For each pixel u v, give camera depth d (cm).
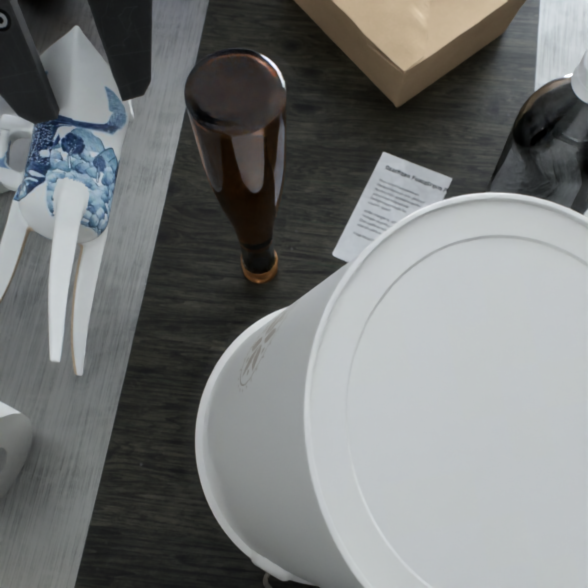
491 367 27.9
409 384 26.7
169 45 64.8
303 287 56.8
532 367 28.5
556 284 29.4
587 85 40.8
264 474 31.1
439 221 28.1
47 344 55.6
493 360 28.0
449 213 28.3
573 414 28.7
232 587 49.5
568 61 63.7
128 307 56.5
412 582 25.4
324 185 59.8
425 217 27.9
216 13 65.7
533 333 28.7
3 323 56.2
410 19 56.8
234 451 36.2
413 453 26.3
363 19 57.4
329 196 59.5
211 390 45.5
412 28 56.6
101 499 51.5
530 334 28.7
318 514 25.5
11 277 35.2
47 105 32.2
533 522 27.4
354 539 25.0
